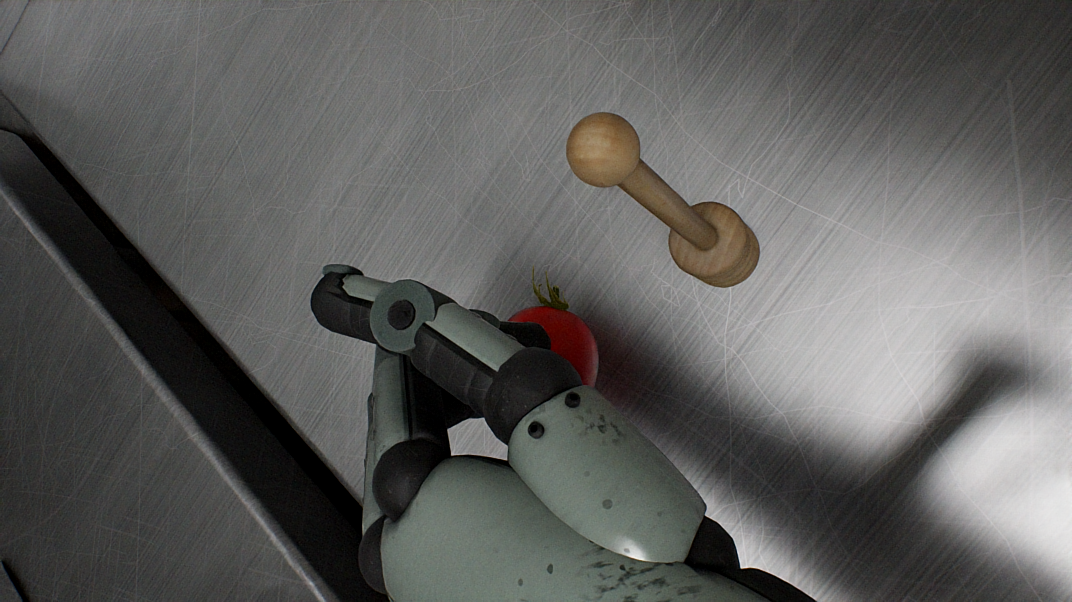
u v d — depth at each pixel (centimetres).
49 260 35.1
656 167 22.9
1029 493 17.9
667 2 23.4
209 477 29.1
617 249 23.1
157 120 33.1
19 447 34.3
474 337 13.6
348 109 28.4
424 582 12.0
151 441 30.7
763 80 21.8
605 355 22.8
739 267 19.6
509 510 11.7
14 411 34.7
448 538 11.8
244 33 31.4
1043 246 18.4
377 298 14.4
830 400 20.0
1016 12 19.3
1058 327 18.0
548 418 12.3
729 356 21.2
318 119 29.0
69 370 33.4
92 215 51.8
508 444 12.7
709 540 11.5
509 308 24.4
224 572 28.1
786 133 21.4
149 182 32.8
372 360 26.5
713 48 22.6
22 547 33.3
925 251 19.5
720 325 21.5
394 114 27.5
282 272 28.8
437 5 27.3
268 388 28.4
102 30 35.6
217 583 28.2
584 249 23.6
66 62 36.5
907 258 19.6
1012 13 19.3
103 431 32.0
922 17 20.2
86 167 34.8
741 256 19.0
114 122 34.3
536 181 24.6
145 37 34.2
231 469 28.9
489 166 25.4
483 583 11.3
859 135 20.5
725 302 21.5
